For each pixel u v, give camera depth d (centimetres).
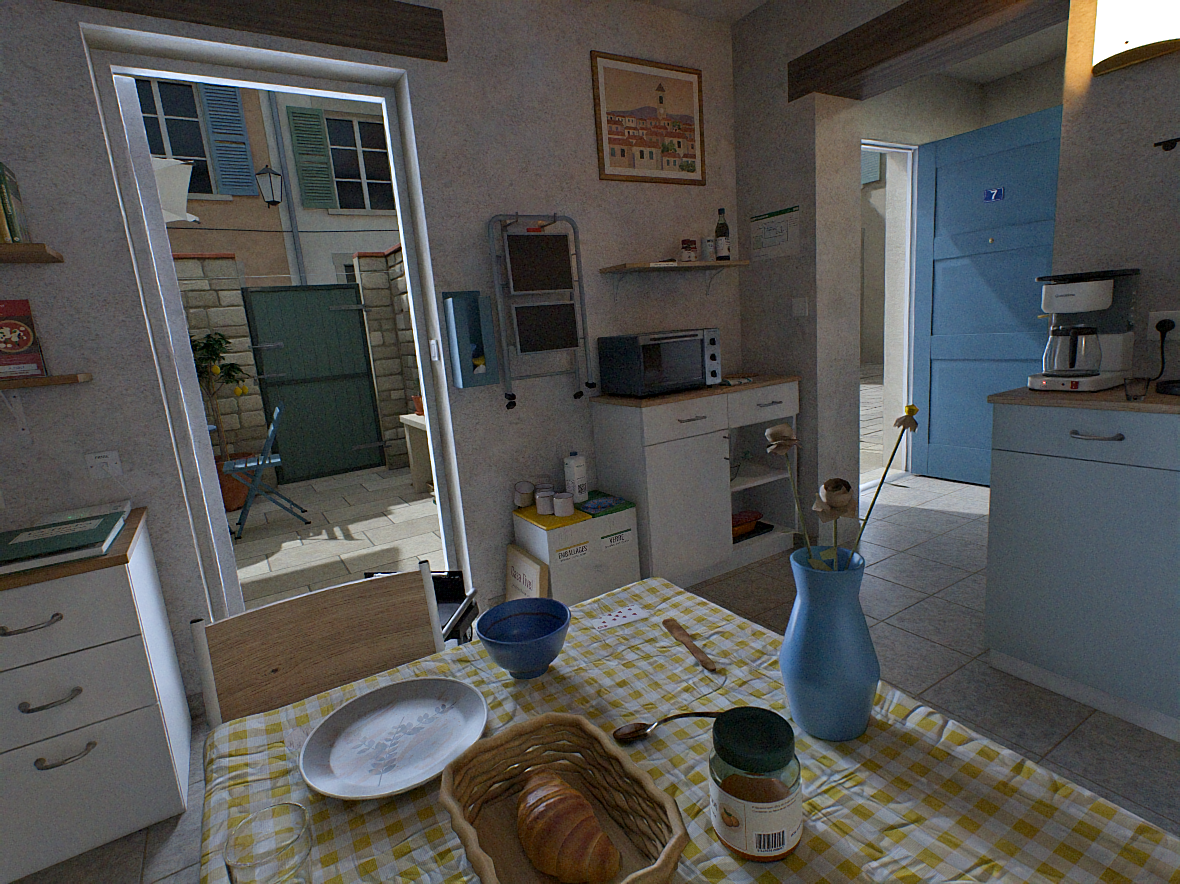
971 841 51.6
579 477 257.1
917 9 222.3
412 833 57.2
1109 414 157.7
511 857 52.7
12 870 146.2
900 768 60.1
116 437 188.9
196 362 467.0
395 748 68.0
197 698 208.2
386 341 559.8
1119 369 177.0
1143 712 166.7
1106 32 172.0
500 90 238.7
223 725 75.0
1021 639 185.3
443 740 68.6
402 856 54.8
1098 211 188.3
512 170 245.2
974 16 207.5
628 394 255.8
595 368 277.1
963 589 252.8
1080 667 173.2
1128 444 155.4
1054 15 208.2
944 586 256.7
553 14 246.3
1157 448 150.8
